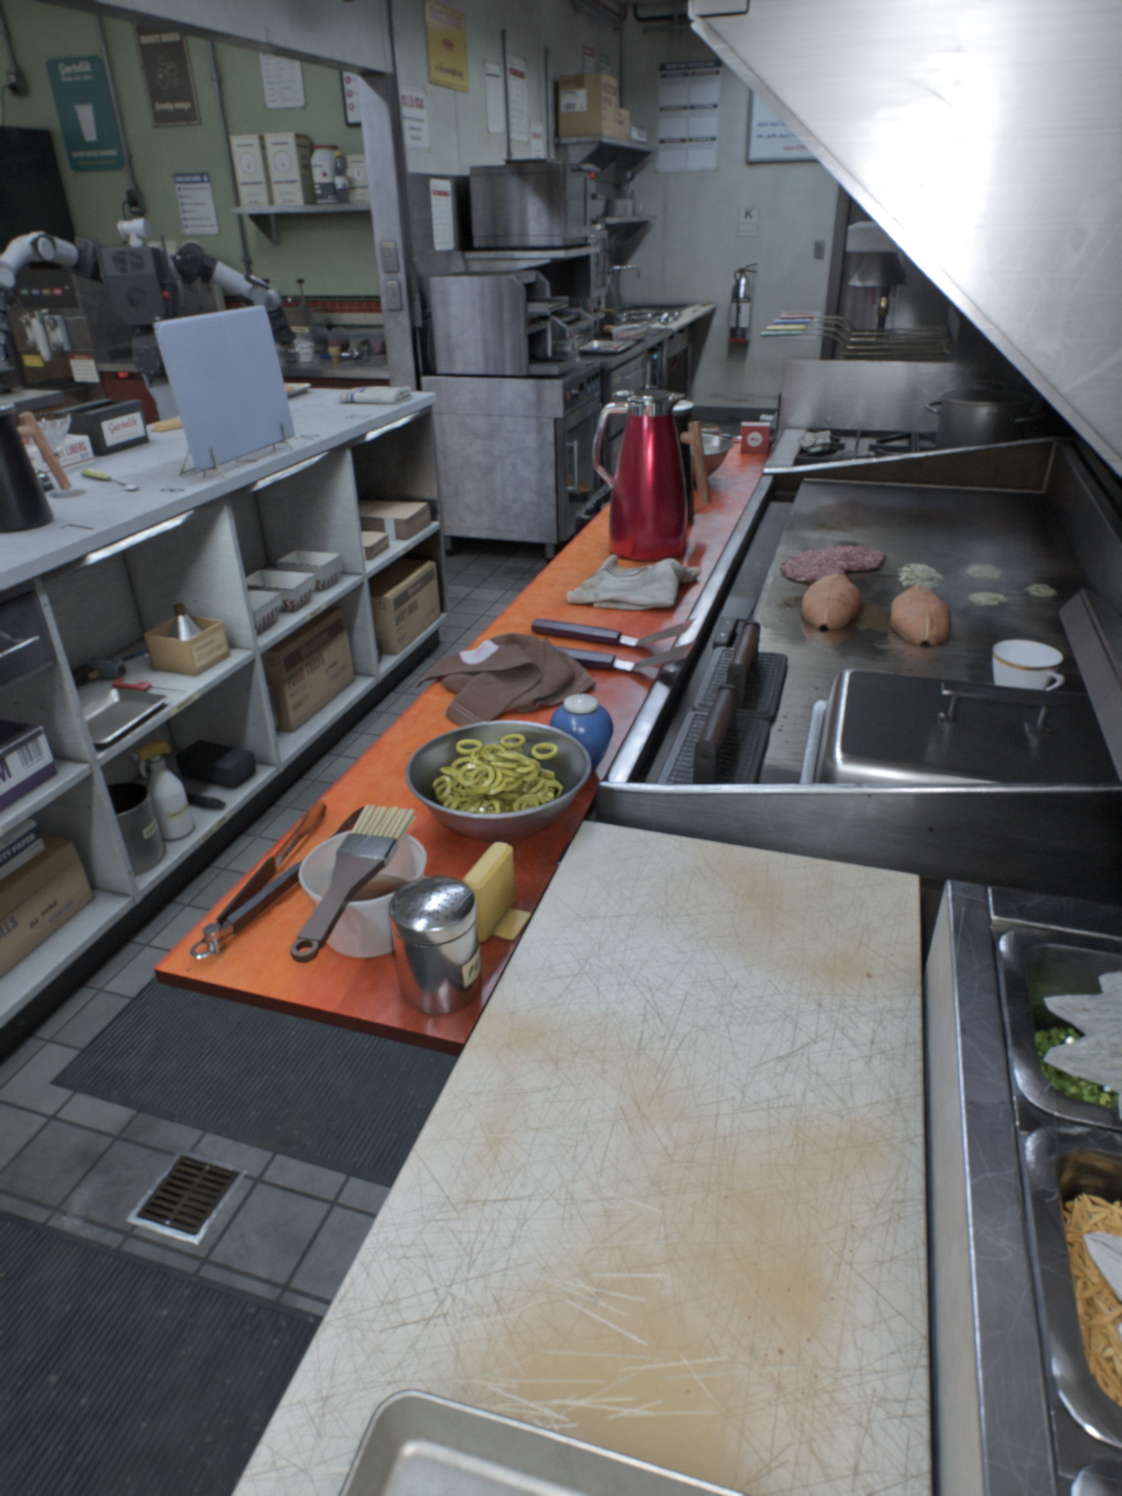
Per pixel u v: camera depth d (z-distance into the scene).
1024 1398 0.424
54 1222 1.625
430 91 4.057
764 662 1.357
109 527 1.939
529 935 0.846
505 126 4.846
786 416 2.689
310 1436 0.503
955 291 0.564
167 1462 1.304
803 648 1.423
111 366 4.769
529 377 4.185
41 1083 1.889
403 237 3.998
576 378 4.272
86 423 2.481
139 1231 1.607
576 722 1.076
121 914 2.161
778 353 7.108
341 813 1.071
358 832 0.888
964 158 0.534
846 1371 0.525
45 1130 1.791
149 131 4.876
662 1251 0.588
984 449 2.136
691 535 1.944
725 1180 0.629
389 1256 0.589
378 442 3.430
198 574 2.446
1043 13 0.494
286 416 2.517
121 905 2.162
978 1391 0.428
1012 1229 0.494
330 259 4.907
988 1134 0.544
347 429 2.772
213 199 4.945
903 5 0.510
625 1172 0.636
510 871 0.897
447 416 4.336
